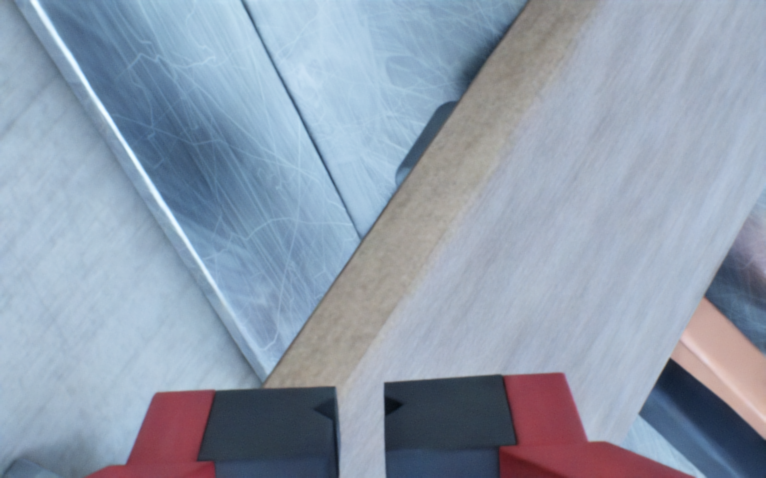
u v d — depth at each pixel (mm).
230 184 697
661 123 359
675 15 332
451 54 620
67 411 672
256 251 725
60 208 639
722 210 472
